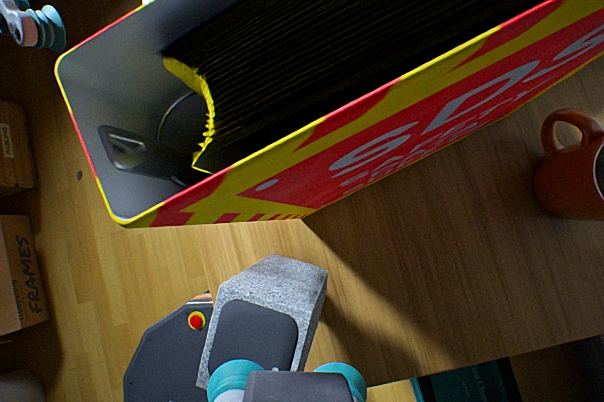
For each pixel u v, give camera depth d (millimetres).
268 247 395
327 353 377
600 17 106
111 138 100
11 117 1249
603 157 334
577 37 121
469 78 103
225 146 92
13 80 1350
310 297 222
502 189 363
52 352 1236
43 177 1296
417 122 135
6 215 1202
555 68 174
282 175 112
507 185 362
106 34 92
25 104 1333
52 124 1307
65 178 1281
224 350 205
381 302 373
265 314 202
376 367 368
